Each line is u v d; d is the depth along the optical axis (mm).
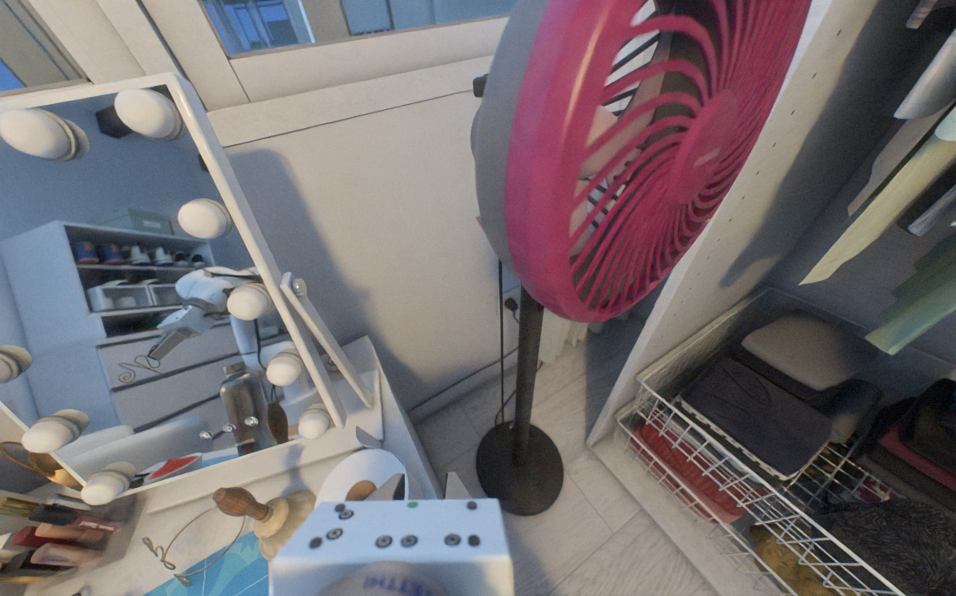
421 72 450
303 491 436
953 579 384
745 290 709
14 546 367
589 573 712
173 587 375
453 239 673
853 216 607
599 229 154
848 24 258
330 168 468
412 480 373
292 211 476
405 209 572
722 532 723
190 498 442
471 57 488
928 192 312
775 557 578
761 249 560
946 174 298
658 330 523
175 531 422
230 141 388
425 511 159
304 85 405
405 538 138
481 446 940
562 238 145
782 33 167
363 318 674
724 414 553
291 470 466
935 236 532
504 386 1111
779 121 298
